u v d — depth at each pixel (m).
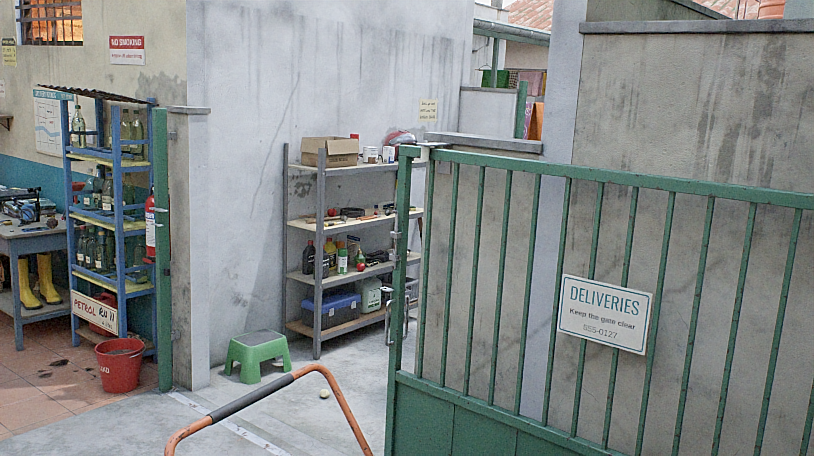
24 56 4.992
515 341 2.515
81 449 3.276
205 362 3.975
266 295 4.515
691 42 2.002
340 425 3.640
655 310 2.072
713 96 1.984
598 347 2.311
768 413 2.000
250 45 4.079
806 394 1.930
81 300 4.317
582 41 2.209
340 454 3.356
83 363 4.236
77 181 4.728
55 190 4.955
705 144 2.014
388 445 2.841
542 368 2.458
